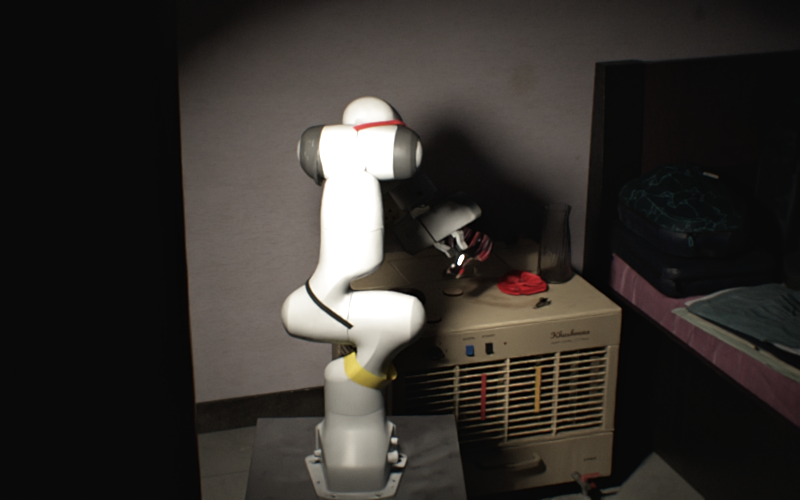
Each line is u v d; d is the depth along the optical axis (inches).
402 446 101.67
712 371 122.70
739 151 143.90
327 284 91.63
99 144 10.96
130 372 11.81
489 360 118.15
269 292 137.27
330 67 129.77
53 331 11.41
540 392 122.33
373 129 91.88
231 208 132.39
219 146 129.51
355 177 89.51
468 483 122.64
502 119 137.54
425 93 133.83
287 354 140.75
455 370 117.67
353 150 91.17
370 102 94.74
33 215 11.00
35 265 11.16
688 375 127.11
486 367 118.35
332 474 94.18
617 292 140.74
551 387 121.34
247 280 135.99
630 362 138.54
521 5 133.26
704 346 125.13
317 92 130.36
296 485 96.14
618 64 136.29
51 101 10.70
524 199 142.03
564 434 123.95
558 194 143.05
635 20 137.71
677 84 139.21
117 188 11.16
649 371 134.71
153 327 11.79
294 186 133.49
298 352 141.06
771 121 143.90
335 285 91.41
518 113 137.82
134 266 11.48
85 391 11.71
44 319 11.35
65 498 12.04
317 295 92.16
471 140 137.41
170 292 11.82
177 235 11.76
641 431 138.29
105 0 10.57
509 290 123.24
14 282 11.16
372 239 90.52
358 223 89.66
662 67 138.15
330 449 95.12
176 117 11.43
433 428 104.46
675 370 129.44
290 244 135.85
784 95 143.41
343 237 90.02
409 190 110.37
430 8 130.50
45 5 10.42
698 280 127.96
